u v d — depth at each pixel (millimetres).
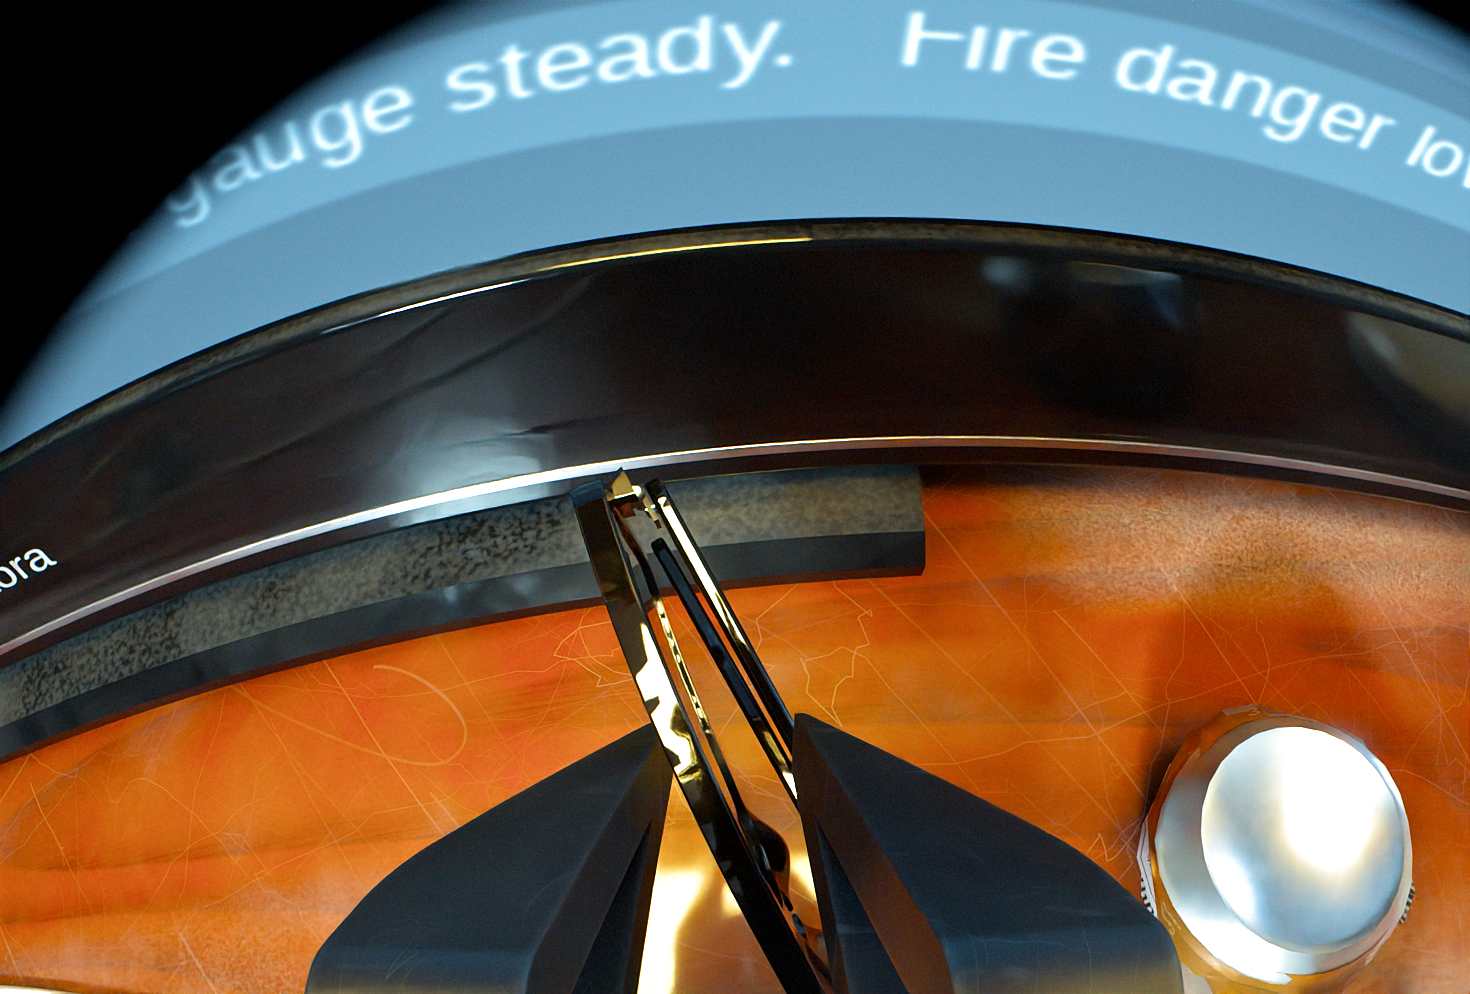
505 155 109
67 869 204
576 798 101
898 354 178
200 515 163
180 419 132
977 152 129
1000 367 185
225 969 216
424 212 115
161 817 210
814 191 135
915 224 146
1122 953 79
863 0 91
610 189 124
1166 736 255
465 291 134
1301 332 173
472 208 118
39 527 136
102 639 191
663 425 188
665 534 220
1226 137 123
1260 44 99
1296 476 230
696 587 230
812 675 240
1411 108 107
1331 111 113
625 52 94
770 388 183
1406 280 157
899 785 110
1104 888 87
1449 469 222
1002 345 178
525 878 83
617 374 168
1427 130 112
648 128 112
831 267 150
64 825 203
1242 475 230
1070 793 251
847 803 107
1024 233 150
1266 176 132
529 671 228
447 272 131
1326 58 99
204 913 215
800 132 120
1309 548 261
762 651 237
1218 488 255
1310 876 215
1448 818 271
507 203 120
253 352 126
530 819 95
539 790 103
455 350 148
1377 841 213
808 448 205
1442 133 112
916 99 115
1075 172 134
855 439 204
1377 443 213
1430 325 167
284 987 220
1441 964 272
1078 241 151
